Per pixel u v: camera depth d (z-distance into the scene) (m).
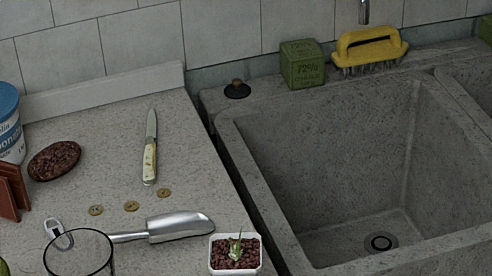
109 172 1.348
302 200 1.703
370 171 1.714
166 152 1.380
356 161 1.682
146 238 1.239
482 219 1.485
